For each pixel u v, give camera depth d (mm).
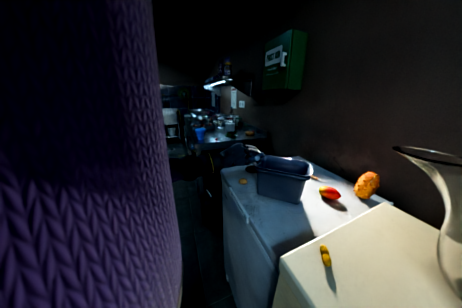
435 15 436
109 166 84
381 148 637
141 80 93
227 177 727
